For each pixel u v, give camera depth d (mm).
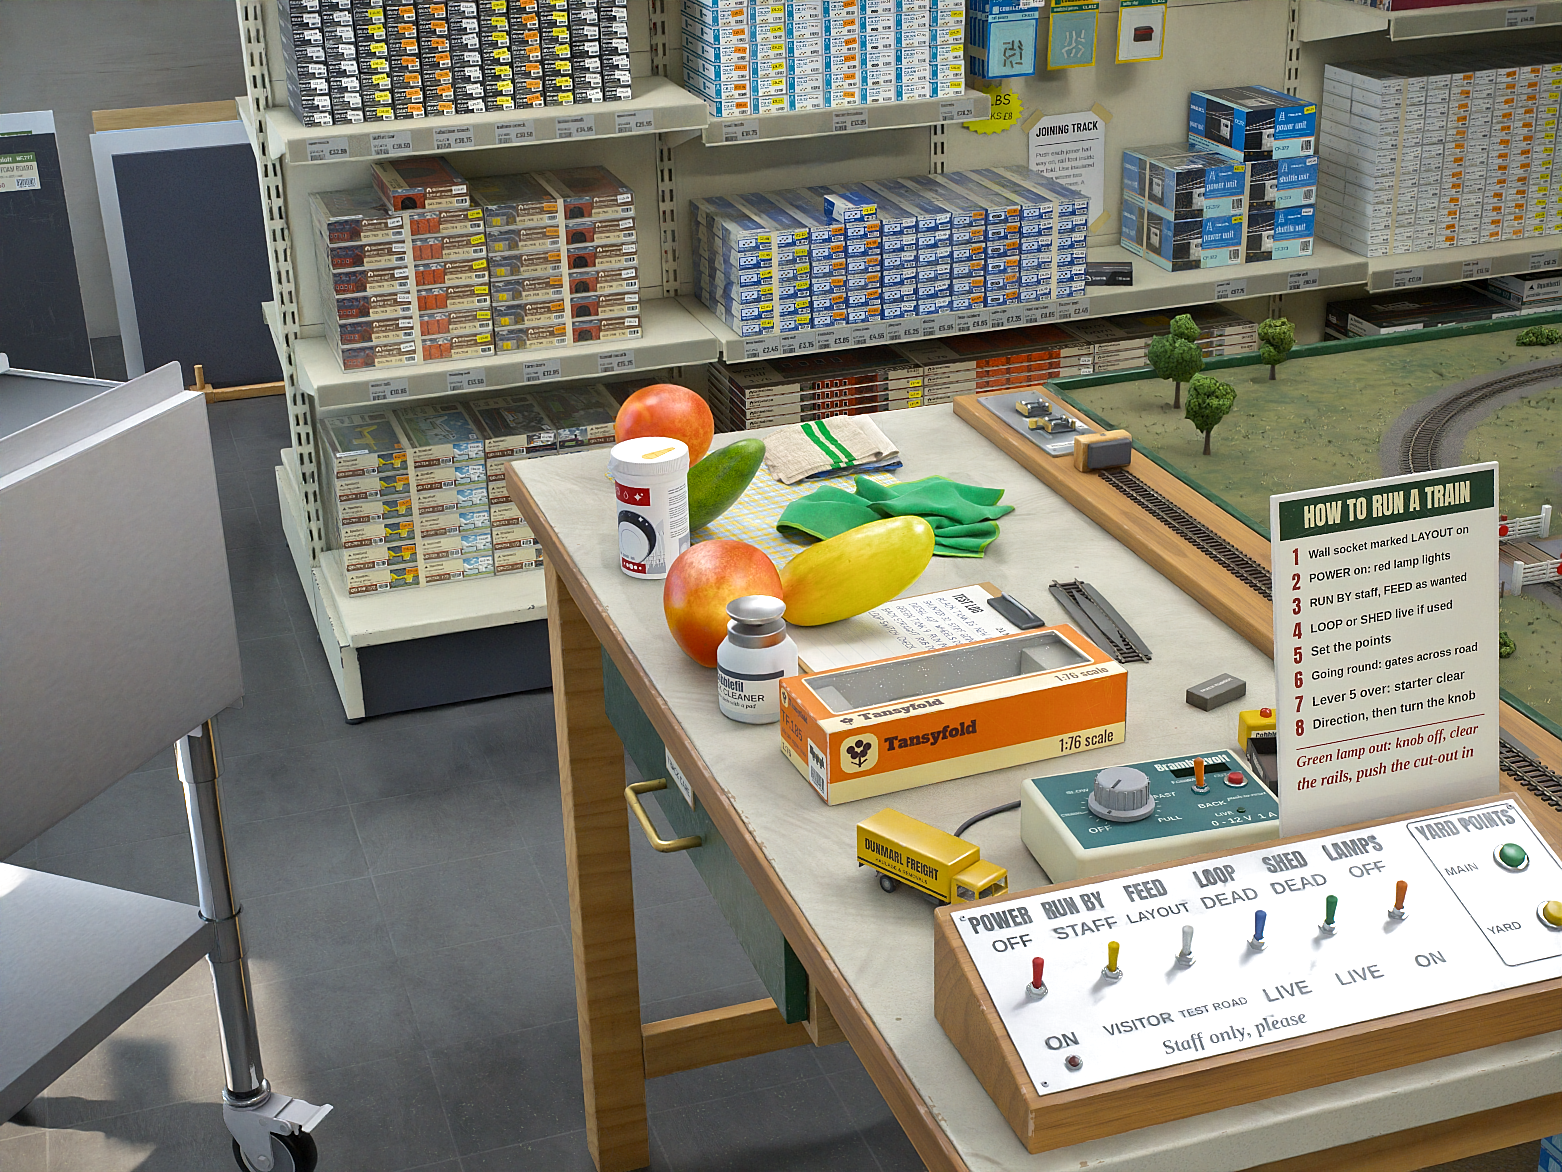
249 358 5183
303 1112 2445
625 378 3856
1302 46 4035
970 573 1942
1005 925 1281
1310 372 2436
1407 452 2189
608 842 2340
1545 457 2169
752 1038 2496
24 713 1983
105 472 2039
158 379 2127
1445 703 1390
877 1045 1297
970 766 1593
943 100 3597
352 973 2904
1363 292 4278
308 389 3505
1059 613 1857
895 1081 1273
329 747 3505
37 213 4972
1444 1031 1263
